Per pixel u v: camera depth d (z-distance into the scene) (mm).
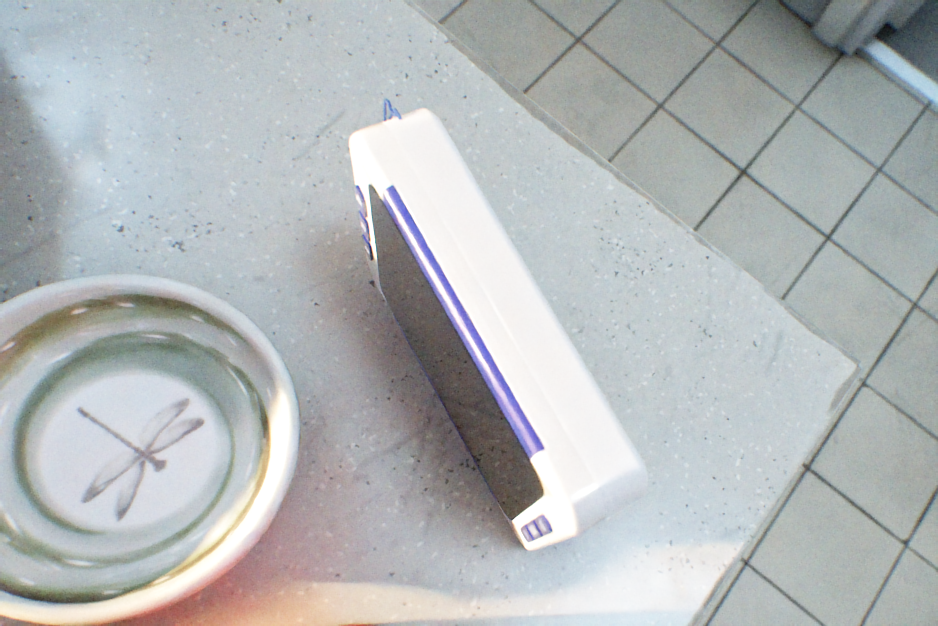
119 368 195
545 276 238
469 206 155
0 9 228
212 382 198
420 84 250
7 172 214
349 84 244
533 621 205
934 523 1137
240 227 223
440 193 154
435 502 210
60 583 173
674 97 1284
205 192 224
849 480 1131
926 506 1143
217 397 198
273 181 229
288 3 249
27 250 209
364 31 252
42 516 181
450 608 202
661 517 221
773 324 249
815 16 1370
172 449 192
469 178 157
